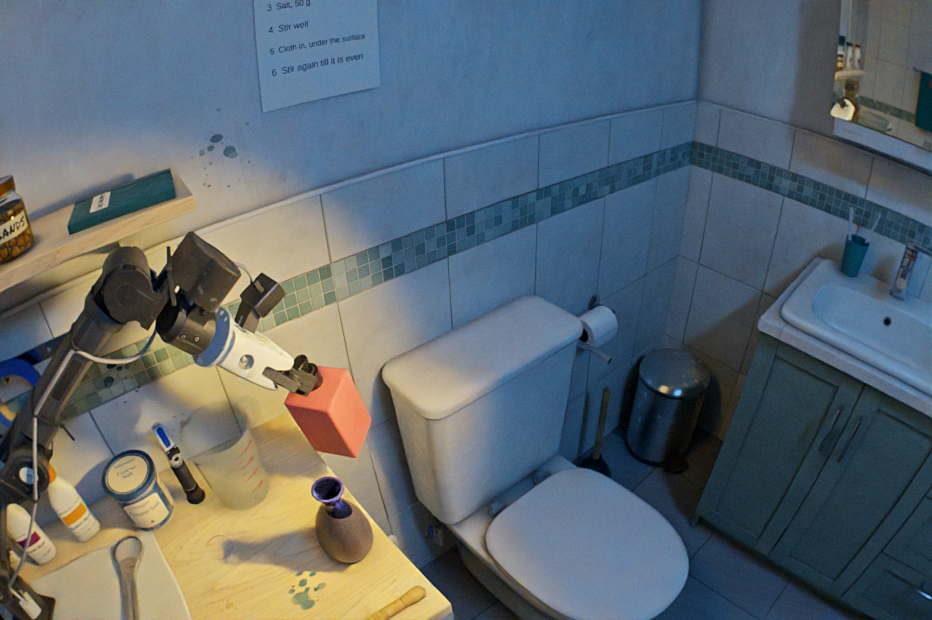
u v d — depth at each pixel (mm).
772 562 1401
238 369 552
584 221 1370
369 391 1083
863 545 1073
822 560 1192
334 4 730
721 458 1387
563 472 1289
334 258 912
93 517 630
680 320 1915
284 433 897
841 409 1018
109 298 422
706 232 1708
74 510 588
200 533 683
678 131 1535
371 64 821
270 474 811
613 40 1201
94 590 533
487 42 964
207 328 523
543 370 1153
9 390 535
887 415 964
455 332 1160
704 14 1422
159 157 639
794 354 1121
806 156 1346
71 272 589
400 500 1288
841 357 1005
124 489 623
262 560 661
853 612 1174
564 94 1160
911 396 881
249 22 653
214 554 654
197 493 732
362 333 1016
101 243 480
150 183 561
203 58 628
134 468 663
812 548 1214
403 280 1039
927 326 1056
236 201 755
